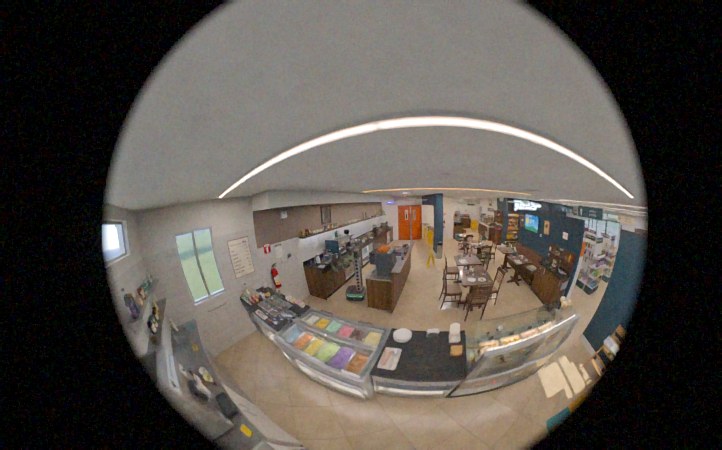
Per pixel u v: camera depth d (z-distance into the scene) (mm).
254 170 853
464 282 2805
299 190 2838
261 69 118
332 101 383
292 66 160
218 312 1267
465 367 787
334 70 223
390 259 3140
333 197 3981
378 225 9452
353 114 498
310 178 1814
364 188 3786
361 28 81
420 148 940
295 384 1040
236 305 1746
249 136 432
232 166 674
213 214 1504
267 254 2761
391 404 875
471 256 4204
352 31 88
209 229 1468
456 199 13413
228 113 205
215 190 1055
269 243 2831
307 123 507
